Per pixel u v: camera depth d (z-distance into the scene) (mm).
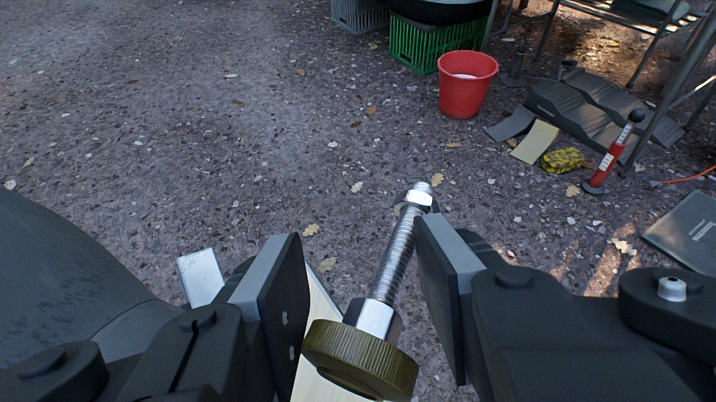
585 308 53
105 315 85
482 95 1765
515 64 2007
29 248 83
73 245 96
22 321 71
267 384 61
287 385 67
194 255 256
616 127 1714
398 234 100
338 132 1820
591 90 1828
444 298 66
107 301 89
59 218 106
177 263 251
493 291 51
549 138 1652
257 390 56
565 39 2429
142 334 85
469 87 1696
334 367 75
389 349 74
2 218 84
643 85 2017
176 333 52
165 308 101
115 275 100
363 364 71
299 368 390
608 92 1854
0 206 88
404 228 100
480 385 55
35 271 79
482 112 1890
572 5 2112
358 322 82
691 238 1300
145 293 106
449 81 1717
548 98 1787
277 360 64
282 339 68
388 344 74
